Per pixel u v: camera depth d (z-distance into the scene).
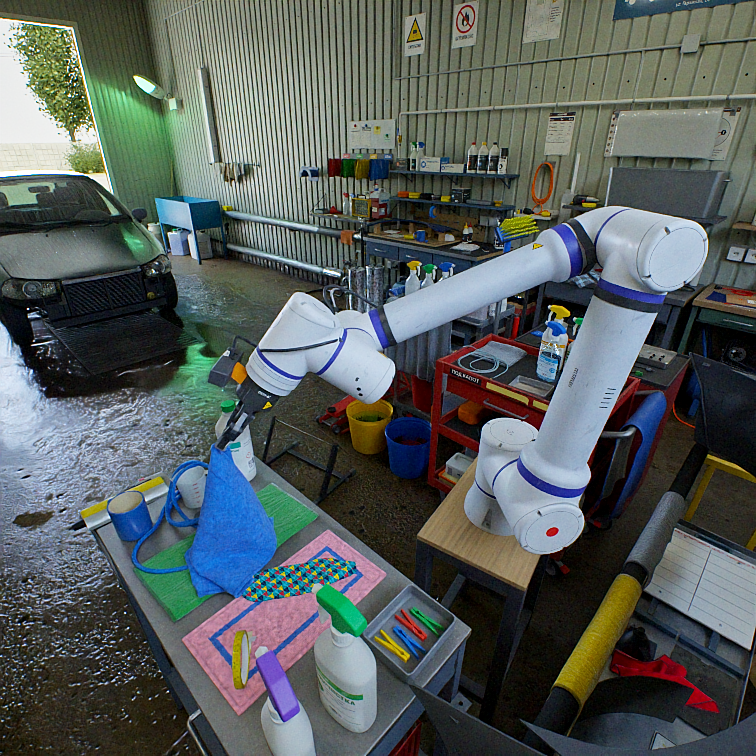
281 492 1.189
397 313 0.892
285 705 0.528
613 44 2.938
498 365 1.947
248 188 6.606
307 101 5.152
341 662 0.629
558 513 0.955
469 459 2.180
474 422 2.109
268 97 5.606
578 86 3.173
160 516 1.103
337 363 0.767
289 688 0.540
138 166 7.737
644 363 1.927
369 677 0.636
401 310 0.892
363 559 0.997
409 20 3.901
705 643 1.371
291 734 0.569
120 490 2.431
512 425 1.210
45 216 5.916
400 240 4.168
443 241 4.063
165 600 0.896
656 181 2.789
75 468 2.597
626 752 0.535
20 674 1.558
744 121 2.624
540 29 3.209
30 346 4.219
